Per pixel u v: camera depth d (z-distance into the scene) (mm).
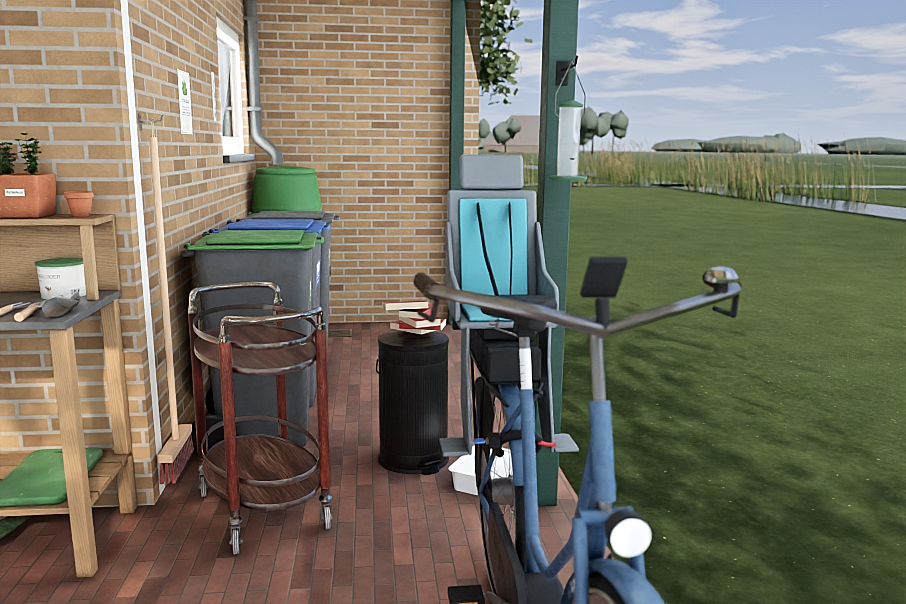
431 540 2551
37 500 2266
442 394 3078
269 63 5255
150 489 2765
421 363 2982
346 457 3227
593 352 1219
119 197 2531
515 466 1835
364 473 3071
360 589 2263
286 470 2718
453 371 4486
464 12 5189
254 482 2430
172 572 2340
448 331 5462
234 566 2379
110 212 2538
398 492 2905
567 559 1428
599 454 1189
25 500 2261
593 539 1228
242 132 5030
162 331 2924
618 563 1145
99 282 2554
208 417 3151
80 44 2415
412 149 5497
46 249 2511
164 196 2978
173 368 2871
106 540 2524
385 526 2642
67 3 2384
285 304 3128
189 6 3434
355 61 5318
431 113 5457
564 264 2607
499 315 1802
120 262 2577
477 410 2256
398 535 2582
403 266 5676
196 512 2727
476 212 2220
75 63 2425
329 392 4080
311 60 5283
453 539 2559
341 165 5463
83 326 2609
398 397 3019
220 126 4131
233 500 2436
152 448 2766
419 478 3030
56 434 2680
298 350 2588
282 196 4896
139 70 2667
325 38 5262
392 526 2643
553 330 2654
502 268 2227
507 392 1984
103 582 2280
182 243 3257
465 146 5536
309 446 3342
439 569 2375
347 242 5589
